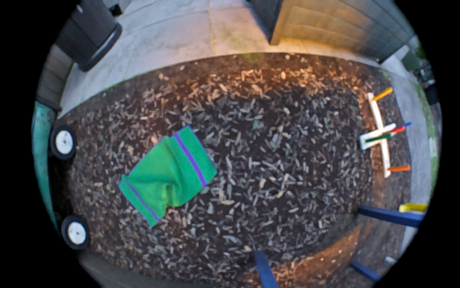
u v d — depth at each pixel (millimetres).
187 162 439
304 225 407
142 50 540
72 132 389
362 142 463
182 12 617
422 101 687
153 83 500
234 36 566
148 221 380
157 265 337
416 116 587
